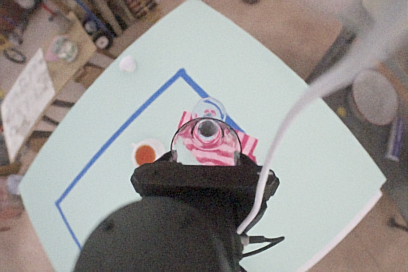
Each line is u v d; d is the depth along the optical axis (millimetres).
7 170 1601
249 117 627
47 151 787
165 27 749
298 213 552
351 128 967
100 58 1714
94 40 1497
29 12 2241
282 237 138
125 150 694
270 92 625
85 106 769
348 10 437
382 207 1051
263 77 637
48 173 767
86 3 1527
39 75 887
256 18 1458
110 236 60
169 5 1656
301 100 62
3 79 2227
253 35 1438
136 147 627
